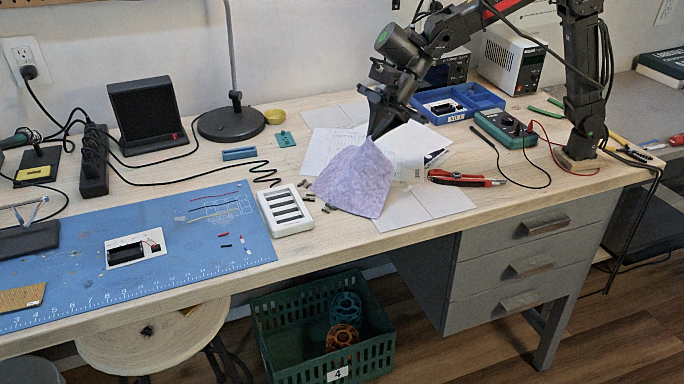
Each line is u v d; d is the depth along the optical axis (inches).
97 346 39.76
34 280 32.75
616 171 42.92
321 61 54.49
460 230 38.81
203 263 33.87
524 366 65.62
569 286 53.18
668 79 67.88
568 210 45.09
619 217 77.18
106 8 44.14
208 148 46.42
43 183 41.75
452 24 35.17
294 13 50.43
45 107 46.90
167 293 31.80
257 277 33.52
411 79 37.00
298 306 67.85
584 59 37.54
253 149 44.89
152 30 46.48
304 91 55.78
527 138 45.61
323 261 35.04
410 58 36.55
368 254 36.39
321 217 37.98
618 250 71.16
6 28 42.38
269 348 67.22
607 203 46.76
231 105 53.51
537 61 52.93
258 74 52.66
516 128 45.17
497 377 64.30
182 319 41.82
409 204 39.14
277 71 53.25
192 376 64.62
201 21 47.59
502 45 54.40
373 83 58.55
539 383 63.64
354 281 76.95
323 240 35.82
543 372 64.92
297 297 67.01
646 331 70.27
